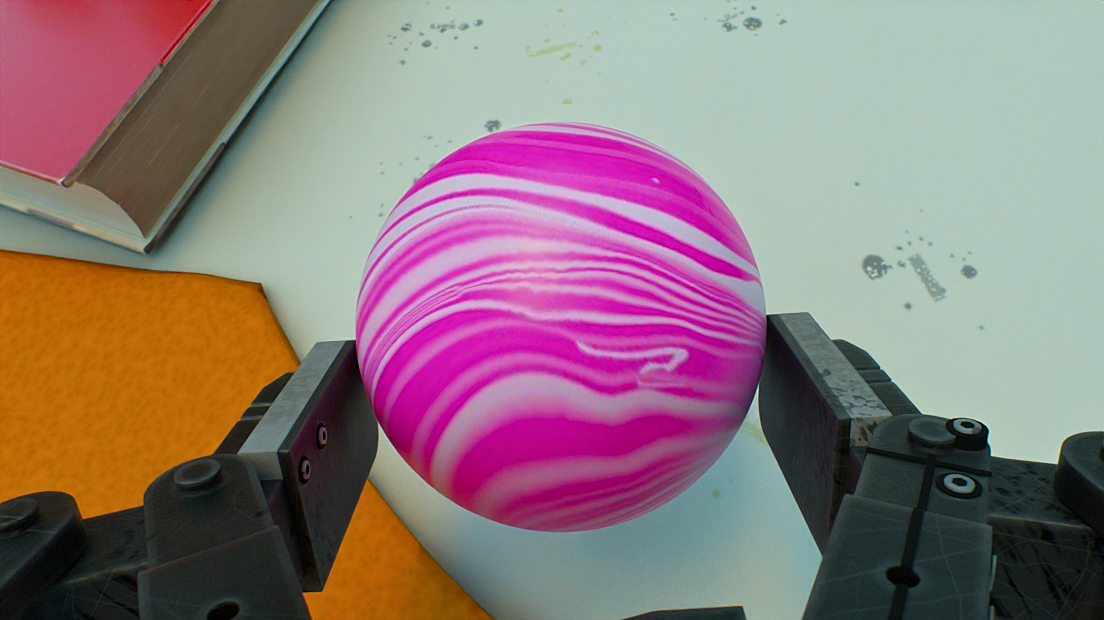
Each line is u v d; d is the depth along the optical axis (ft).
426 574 0.545
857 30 0.782
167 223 0.727
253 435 0.317
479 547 0.581
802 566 0.554
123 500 0.592
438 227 0.344
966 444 0.266
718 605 0.547
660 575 0.560
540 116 0.766
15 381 0.648
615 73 0.783
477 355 0.323
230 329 0.658
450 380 0.329
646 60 0.788
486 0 0.849
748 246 0.381
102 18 0.697
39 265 0.715
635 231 0.331
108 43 0.679
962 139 0.710
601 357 0.318
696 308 0.332
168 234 0.741
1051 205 0.670
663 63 0.784
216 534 0.250
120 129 0.649
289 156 0.772
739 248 0.365
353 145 0.771
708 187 0.381
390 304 0.348
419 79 0.804
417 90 0.797
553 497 0.341
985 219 0.670
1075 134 0.702
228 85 0.754
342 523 0.363
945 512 0.236
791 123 0.735
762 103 0.749
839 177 0.703
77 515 0.269
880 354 0.622
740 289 0.353
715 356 0.338
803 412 0.346
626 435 0.328
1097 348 0.608
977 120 0.719
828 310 0.644
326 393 0.353
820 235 0.677
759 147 0.726
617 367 0.319
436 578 0.543
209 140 0.754
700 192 0.365
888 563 0.194
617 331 0.319
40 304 0.688
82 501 0.595
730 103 0.753
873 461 0.265
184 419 0.618
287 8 0.804
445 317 0.329
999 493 0.268
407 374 0.341
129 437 0.615
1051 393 0.595
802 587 0.548
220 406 0.621
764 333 0.378
